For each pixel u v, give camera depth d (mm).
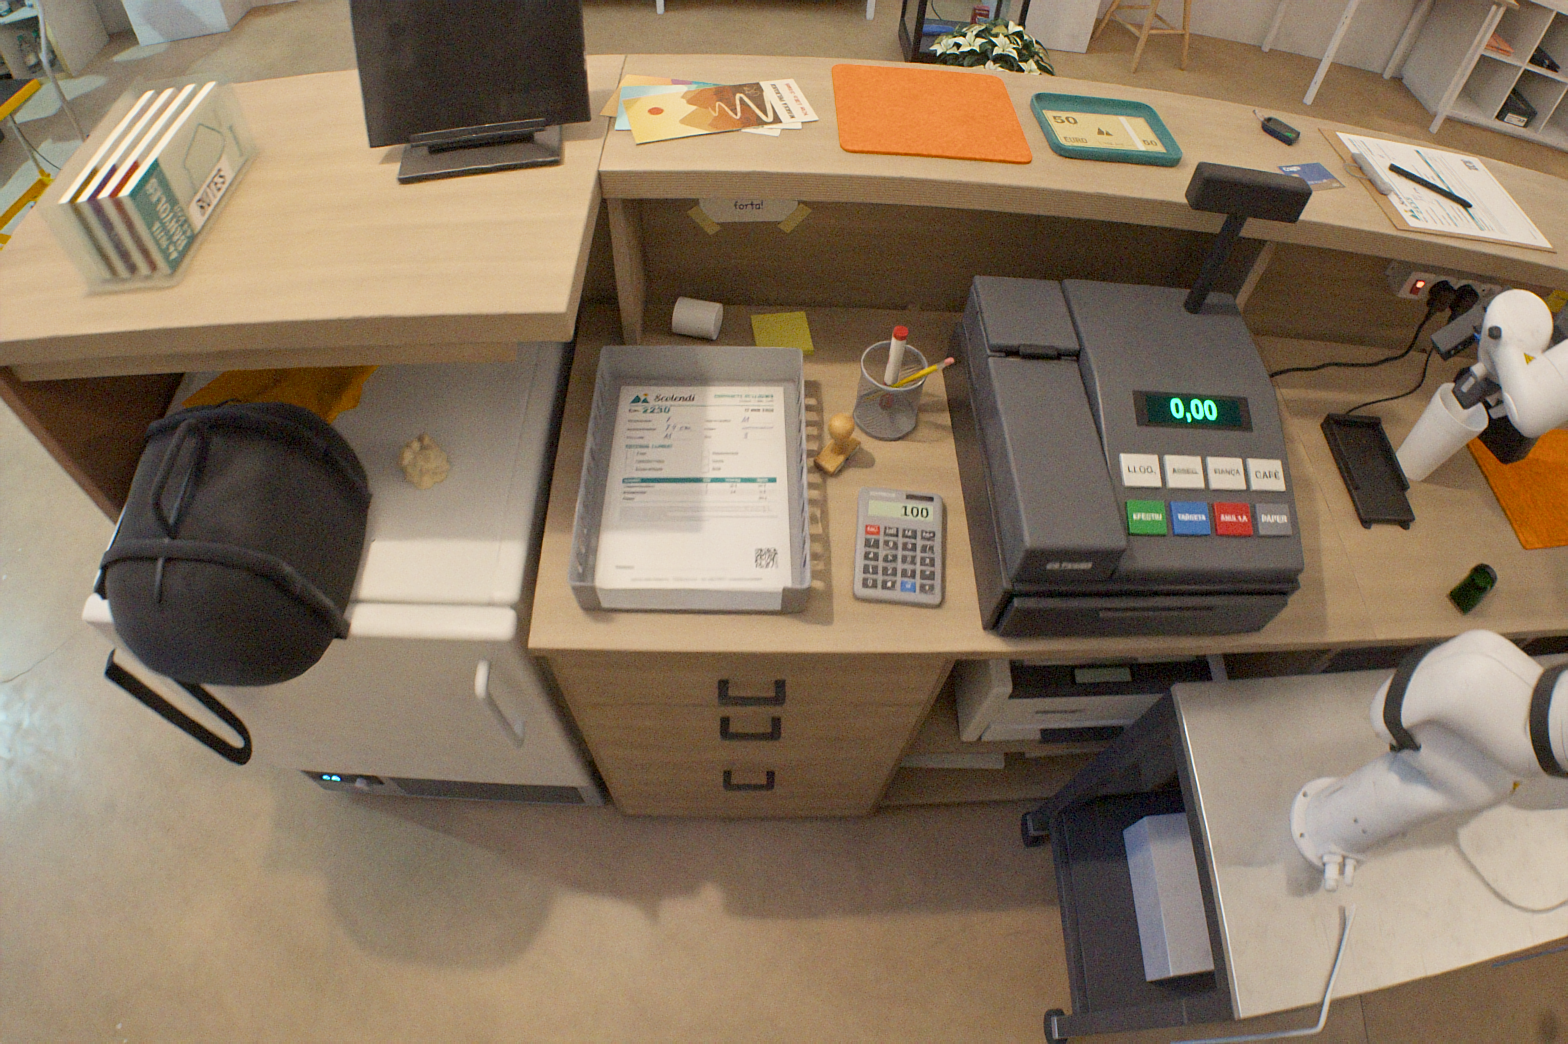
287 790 1626
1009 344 953
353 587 968
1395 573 1030
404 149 879
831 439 1099
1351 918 882
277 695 1109
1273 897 907
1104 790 1629
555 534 1004
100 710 1675
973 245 1184
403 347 827
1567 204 1046
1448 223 949
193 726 1014
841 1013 1469
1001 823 1678
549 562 983
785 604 941
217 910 1476
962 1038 1448
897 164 905
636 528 1006
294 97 968
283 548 838
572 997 1459
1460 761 700
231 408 884
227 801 1599
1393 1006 1457
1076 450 893
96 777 1591
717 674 1017
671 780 1380
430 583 977
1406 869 922
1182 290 1017
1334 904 900
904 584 972
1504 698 611
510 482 1061
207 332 747
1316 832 922
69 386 911
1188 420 915
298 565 855
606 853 1612
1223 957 888
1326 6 3536
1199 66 3535
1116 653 968
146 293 763
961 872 1622
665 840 1633
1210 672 1197
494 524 1025
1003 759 1637
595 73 993
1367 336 1310
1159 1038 1444
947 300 1273
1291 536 886
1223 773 992
